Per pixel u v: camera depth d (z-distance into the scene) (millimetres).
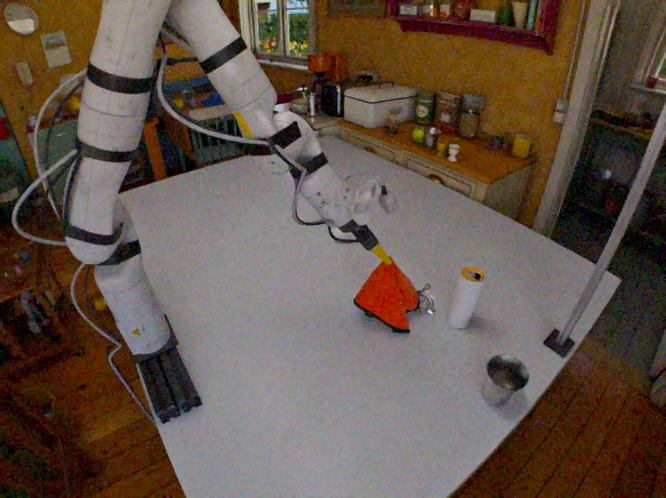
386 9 1823
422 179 1428
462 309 743
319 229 1124
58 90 413
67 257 2295
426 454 548
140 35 342
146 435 1287
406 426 594
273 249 1039
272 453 554
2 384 748
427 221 1160
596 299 835
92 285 2051
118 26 326
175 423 591
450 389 653
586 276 914
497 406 611
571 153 1348
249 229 1128
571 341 714
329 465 538
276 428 594
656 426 1207
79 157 401
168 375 634
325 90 1897
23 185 2699
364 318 814
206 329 785
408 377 680
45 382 1439
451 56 1639
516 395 630
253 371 695
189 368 695
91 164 419
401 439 574
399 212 1209
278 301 862
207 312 829
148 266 973
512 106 1488
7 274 1341
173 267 970
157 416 569
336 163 1565
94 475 1104
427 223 1150
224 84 433
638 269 2119
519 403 614
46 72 2537
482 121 1651
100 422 1309
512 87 1450
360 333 777
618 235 536
